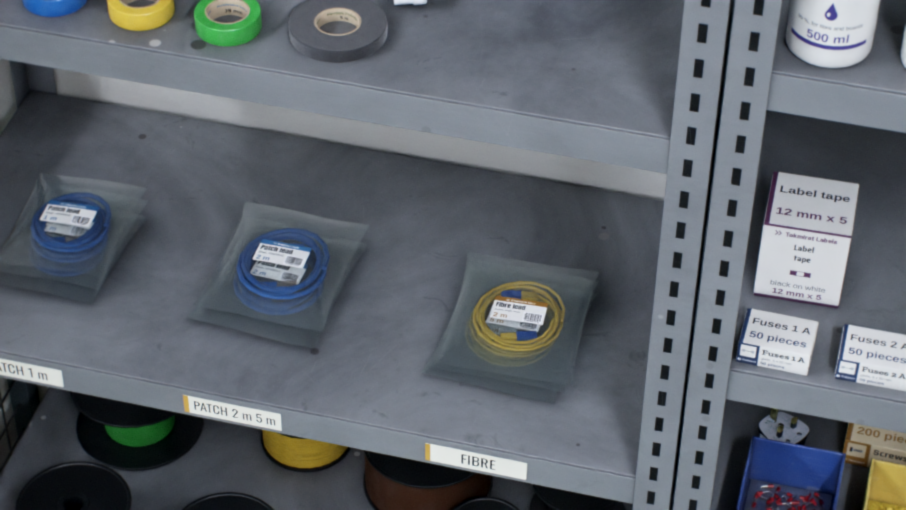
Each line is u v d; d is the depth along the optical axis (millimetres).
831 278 2140
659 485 2238
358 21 2032
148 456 2868
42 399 2950
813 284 2151
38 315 2410
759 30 1819
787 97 1862
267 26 2041
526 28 2042
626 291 2448
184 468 2858
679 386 2132
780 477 2467
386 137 2617
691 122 1904
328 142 2637
